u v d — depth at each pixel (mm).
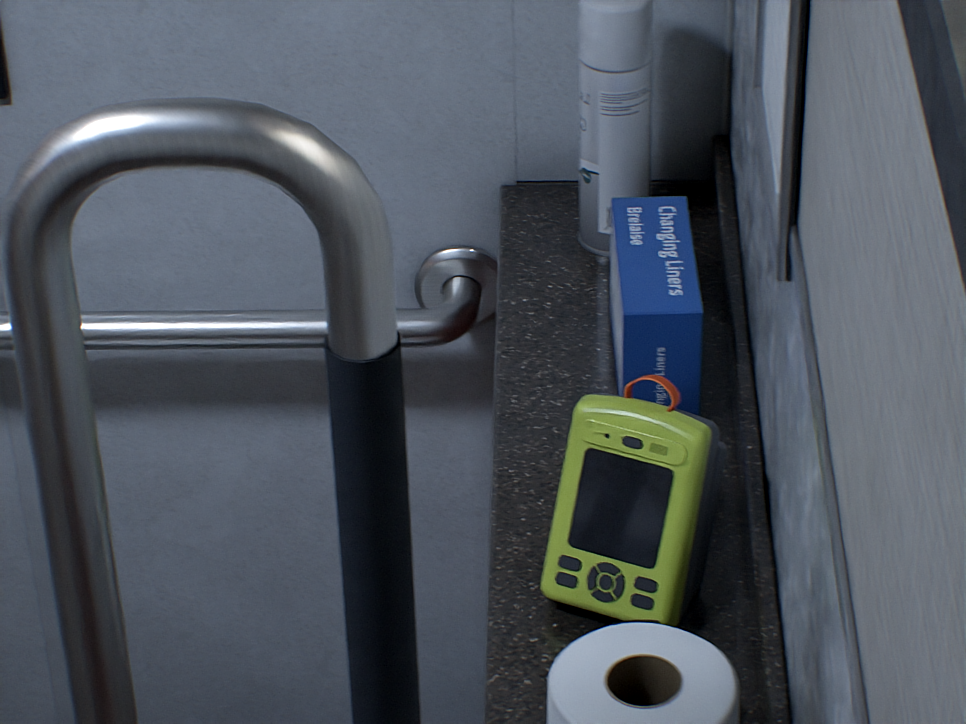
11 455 2249
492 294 2125
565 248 1990
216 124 1094
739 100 1916
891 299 1049
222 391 2202
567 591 1623
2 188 2086
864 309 1144
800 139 1448
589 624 1633
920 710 970
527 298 1935
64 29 1998
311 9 1983
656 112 2029
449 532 2288
